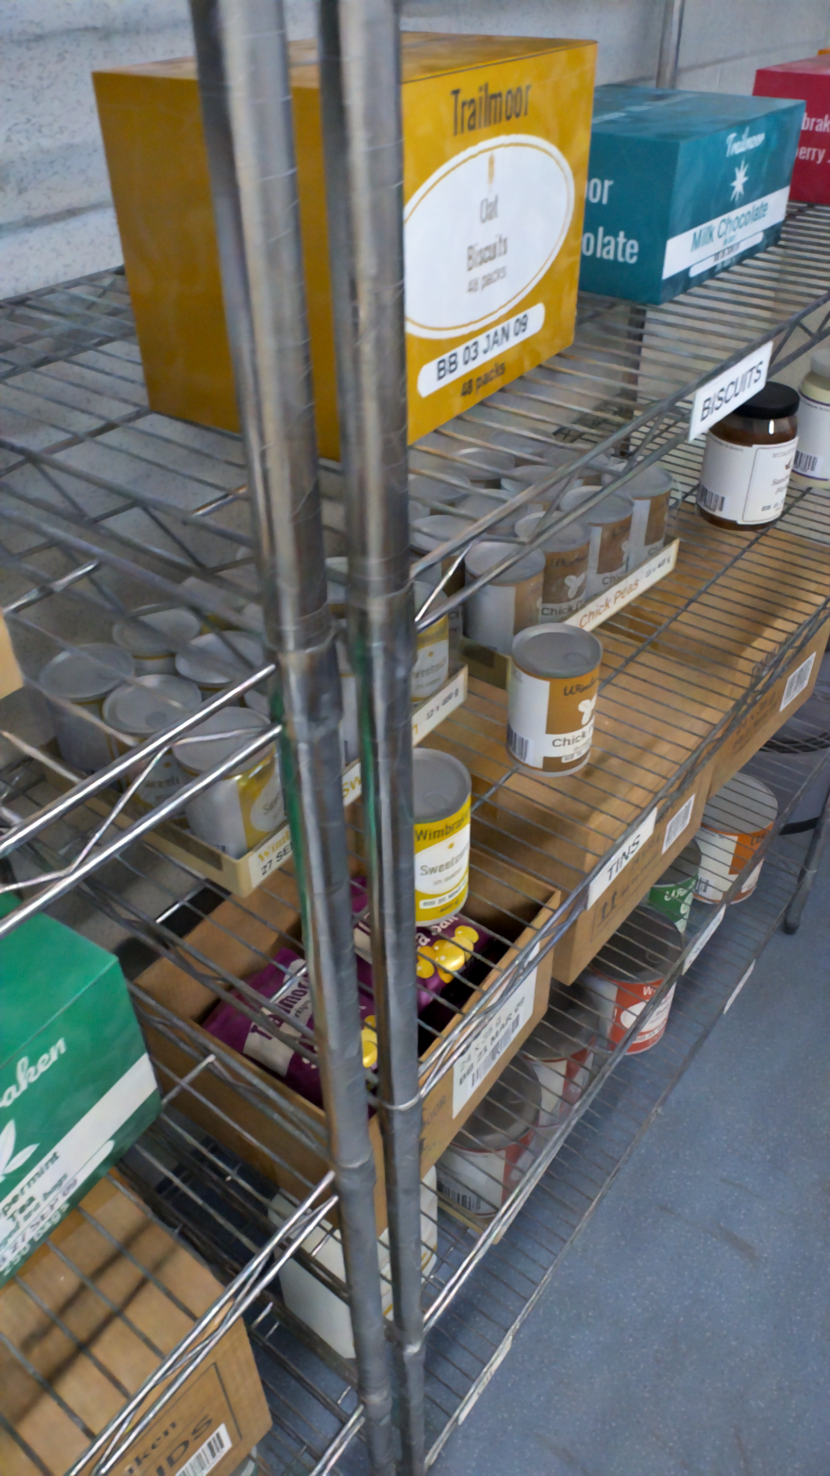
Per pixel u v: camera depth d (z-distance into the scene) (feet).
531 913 3.521
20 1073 1.674
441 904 2.444
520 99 1.633
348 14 0.932
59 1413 2.107
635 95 2.591
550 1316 4.681
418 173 1.481
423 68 1.479
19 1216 1.803
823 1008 5.964
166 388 1.800
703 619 4.348
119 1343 2.210
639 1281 4.795
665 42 4.261
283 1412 4.394
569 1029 4.547
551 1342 4.596
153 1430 2.215
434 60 1.556
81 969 1.775
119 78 1.502
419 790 2.341
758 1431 4.311
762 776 6.804
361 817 3.831
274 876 3.554
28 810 3.273
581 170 1.879
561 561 3.192
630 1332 4.623
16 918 1.053
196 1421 2.367
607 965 4.832
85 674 2.691
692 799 4.220
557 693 2.705
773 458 3.751
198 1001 3.447
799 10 5.443
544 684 2.696
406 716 1.465
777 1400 4.400
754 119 2.309
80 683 2.660
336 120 0.993
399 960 1.788
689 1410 4.377
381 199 1.034
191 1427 2.360
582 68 1.758
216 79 0.862
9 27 2.319
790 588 4.534
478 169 1.603
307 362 1.039
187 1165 3.435
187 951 2.431
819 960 6.234
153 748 1.118
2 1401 2.125
